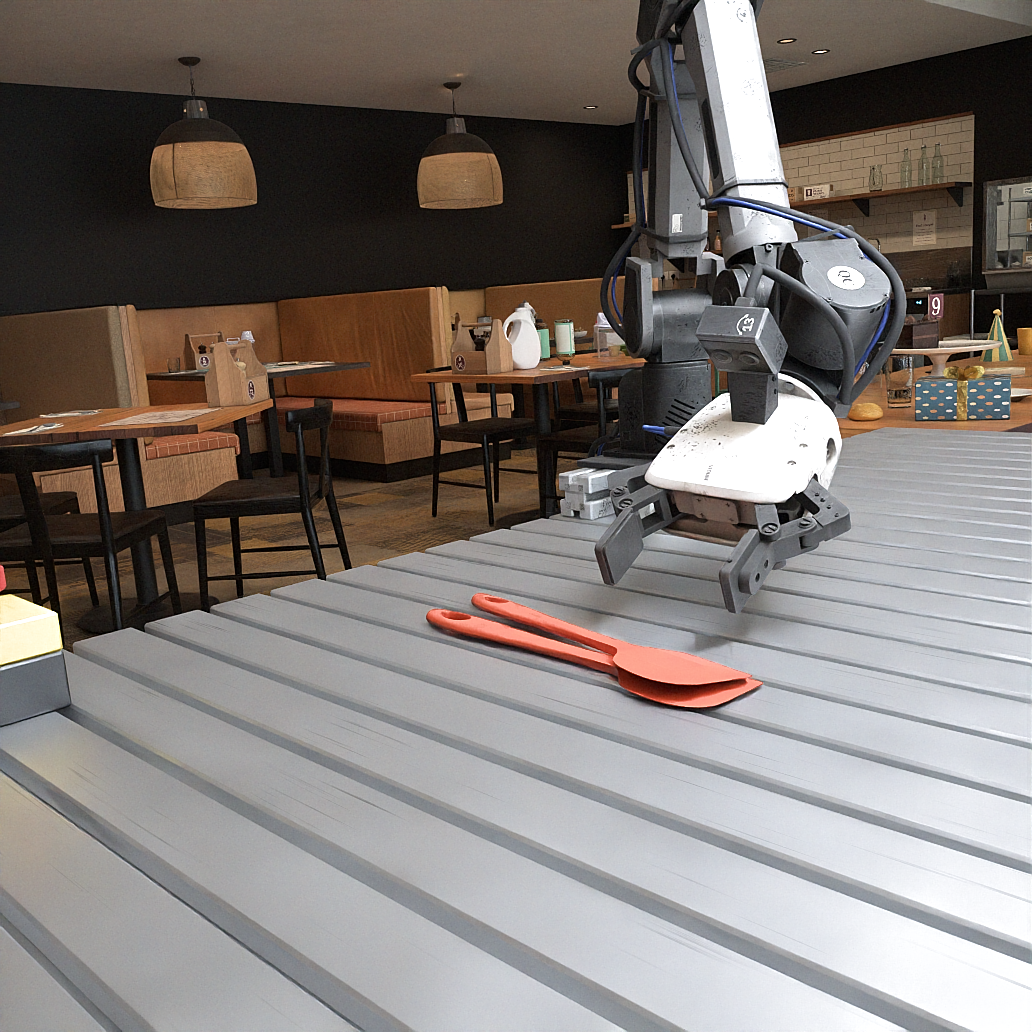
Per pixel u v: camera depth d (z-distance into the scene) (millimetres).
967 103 8017
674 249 968
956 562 768
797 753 478
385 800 460
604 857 402
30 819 466
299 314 7945
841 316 686
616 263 1014
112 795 484
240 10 5619
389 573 849
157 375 6765
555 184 10032
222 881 404
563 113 9553
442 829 432
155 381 7608
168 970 351
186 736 546
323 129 8396
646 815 440
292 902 386
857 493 1031
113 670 680
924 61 8195
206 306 7811
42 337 6217
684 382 995
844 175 8834
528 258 9908
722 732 506
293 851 422
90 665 671
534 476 6609
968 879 371
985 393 2338
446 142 7773
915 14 6748
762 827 416
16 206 6997
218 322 7874
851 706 526
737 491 658
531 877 392
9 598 626
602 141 10371
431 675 613
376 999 329
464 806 450
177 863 419
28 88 6972
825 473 685
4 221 6959
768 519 638
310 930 368
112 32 5871
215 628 732
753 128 815
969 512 920
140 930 375
